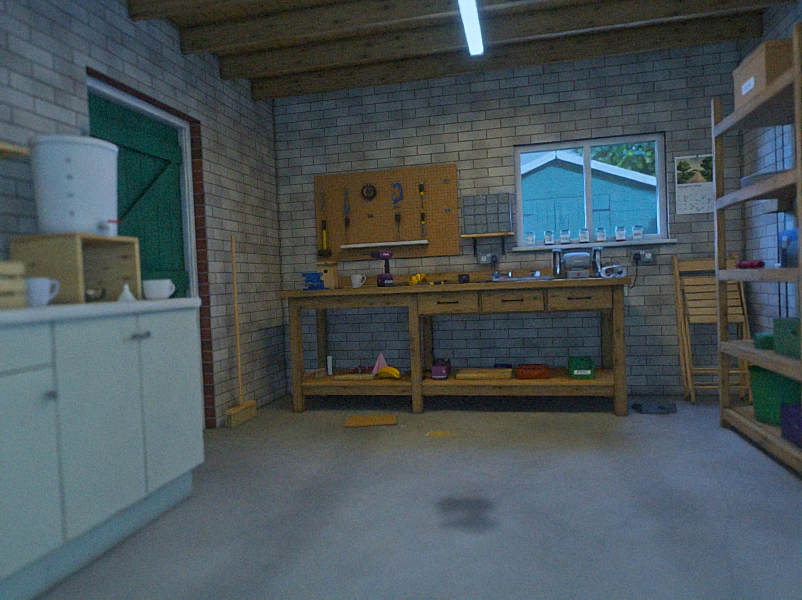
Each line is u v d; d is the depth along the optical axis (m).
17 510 1.531
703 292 3.796
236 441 3.253
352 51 3.553
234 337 3.818
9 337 1.526
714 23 3.494
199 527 2.096
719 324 3.084
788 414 2.448
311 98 4.488
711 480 2.341
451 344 4.306
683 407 3.599
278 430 3.461
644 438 2.969
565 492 2.280
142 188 3.158
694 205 3.885
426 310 3.685
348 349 4.493
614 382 3.464
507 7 3.241
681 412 3.475
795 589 1.530
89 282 2.430
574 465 2.597
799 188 2.152
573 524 1.985
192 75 3.437
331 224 4.464
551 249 4.117
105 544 1.934
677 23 3.540
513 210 4.168
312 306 3.877
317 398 4.388
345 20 3.092
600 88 4.004
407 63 3.931
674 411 3.475
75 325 1.753
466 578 1.658
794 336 2.394
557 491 2.294
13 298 1.595
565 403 3.853
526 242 4.135
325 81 4.069
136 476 2.000
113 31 2.769
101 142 2.187
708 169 3.860
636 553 1.762
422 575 1.686
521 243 4.222
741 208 3.830
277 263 4.538
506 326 4.209
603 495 2.232
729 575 1.613
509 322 4.203
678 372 3.955
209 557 1.857
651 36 3.576
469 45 3.231
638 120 3.955
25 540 1.552
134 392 2.007
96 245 2.416
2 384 1.501
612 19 3.206
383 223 4.370
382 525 2.045
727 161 3.839
